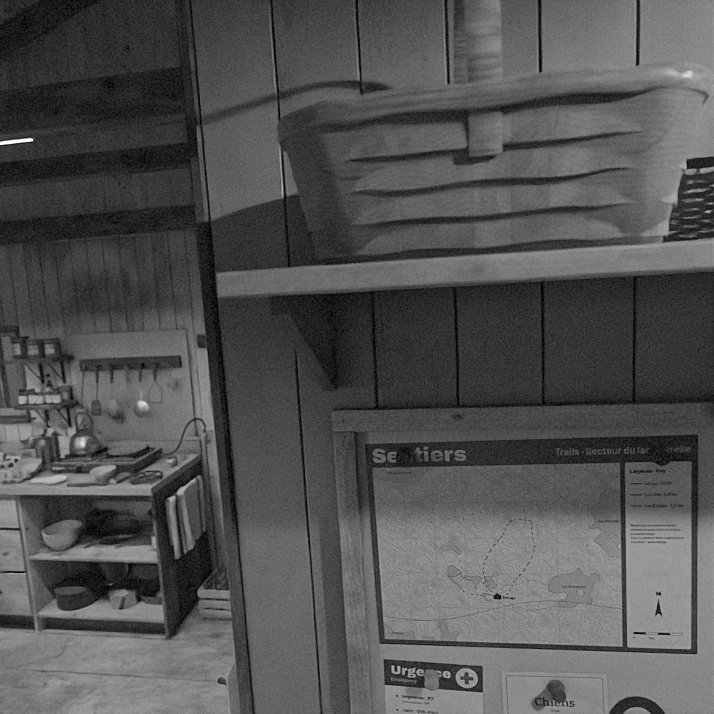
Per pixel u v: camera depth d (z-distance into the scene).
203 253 0.714
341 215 0.449
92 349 3.342
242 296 0.439
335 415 0.701
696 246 0.380
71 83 1.654
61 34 3.123
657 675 0.688
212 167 0.702
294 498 0.746
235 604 0.777
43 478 2.935
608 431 0.657
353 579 0.728
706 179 0.614
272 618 0.776
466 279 0.408
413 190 0.433
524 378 0.675
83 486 2.785
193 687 2.511
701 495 0.650
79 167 2.273
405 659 0.740
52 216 3.283
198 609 3.151
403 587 0.726
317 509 0.742
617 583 0.680
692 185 0.617
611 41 0.609
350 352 0.705
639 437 0.652
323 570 0.753
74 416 3.443
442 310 0.680
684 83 0.385
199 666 2.655
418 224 0.441
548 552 0.688
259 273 0.433
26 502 2.958
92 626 3.019
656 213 0.420
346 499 0.714
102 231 3.212
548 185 0.417
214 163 0.701
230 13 0.673
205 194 0.707
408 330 0.690
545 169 0.411
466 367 0.685
